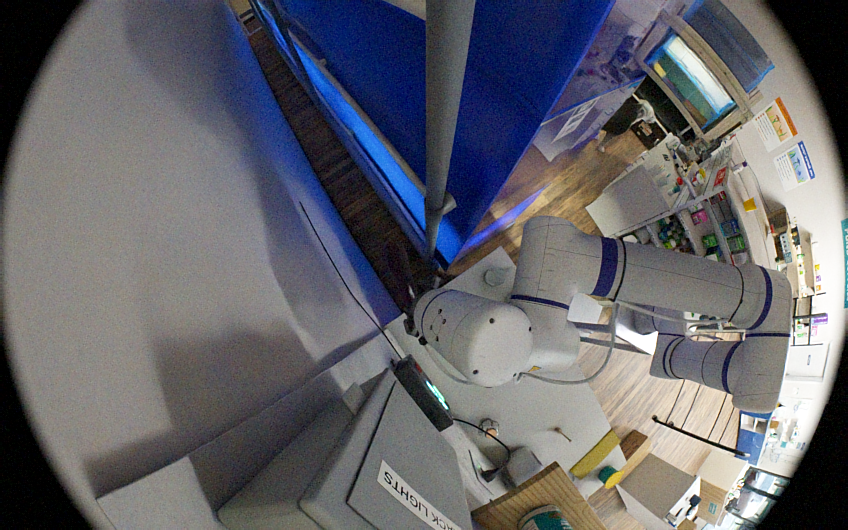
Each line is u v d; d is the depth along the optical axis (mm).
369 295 956
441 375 768
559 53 150
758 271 146
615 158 1917
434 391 557
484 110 310
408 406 210
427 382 560
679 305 248
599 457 667
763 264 468
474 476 436
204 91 327
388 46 385
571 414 725
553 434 712
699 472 1027
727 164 610
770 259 470
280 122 1381
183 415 82
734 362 189
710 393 1388
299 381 233
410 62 372
